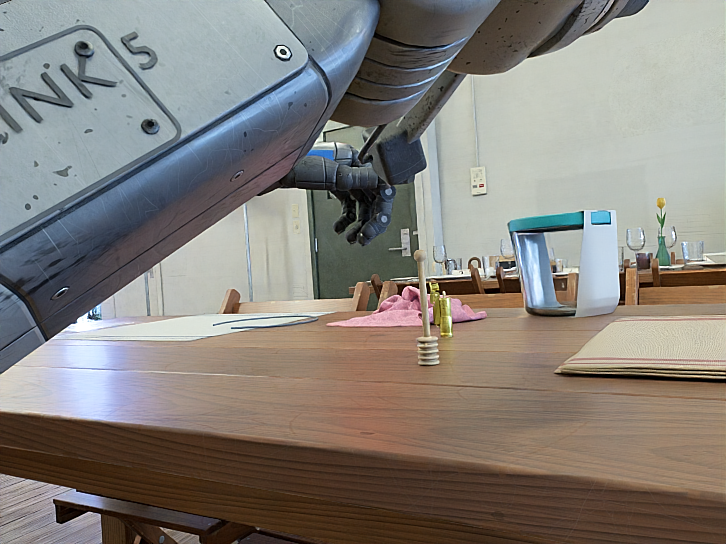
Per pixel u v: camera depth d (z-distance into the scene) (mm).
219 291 5802
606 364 459
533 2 192
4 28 110
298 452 336
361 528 454
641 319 720
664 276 1732
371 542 450
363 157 279
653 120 3748
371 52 169
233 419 400
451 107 4427
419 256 552
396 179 290
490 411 375
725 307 860
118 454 417
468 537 410
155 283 6258
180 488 554
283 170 169
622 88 3831
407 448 312
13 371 712
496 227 4289
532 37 210
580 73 3957
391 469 305
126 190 112
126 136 113
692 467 261
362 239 546
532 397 404
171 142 116
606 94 3881
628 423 331
